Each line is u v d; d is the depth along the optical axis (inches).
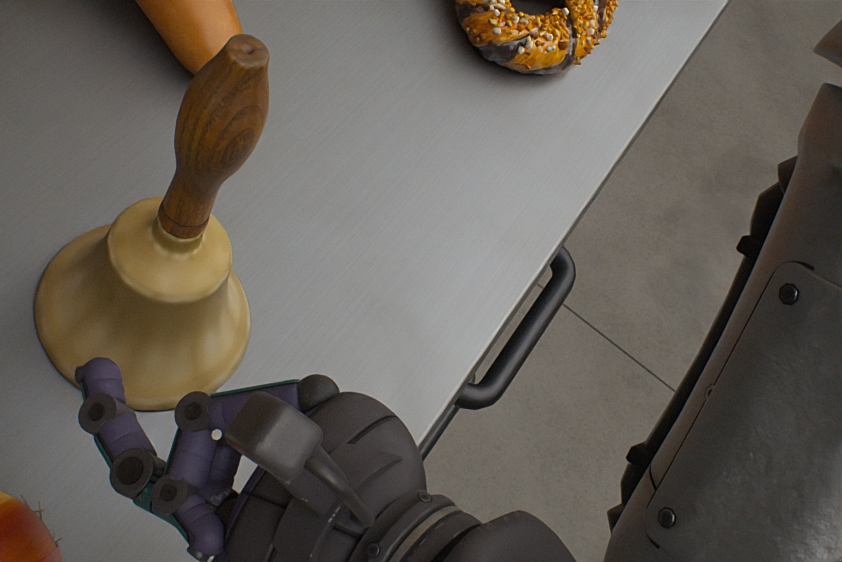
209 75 13.01
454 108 22.55
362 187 20.63
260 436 9.33
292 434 9.42
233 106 13.06
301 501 10.56
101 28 20.12
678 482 9.17
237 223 19.18
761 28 87.91
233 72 12.80
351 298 19.33
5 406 16.11
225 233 16.46
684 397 10.24
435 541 10.73
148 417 16.85
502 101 23.19
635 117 24.55
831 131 8.46
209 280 15.93
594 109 24.16
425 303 19.88
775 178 79.43
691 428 9.22
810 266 8.61
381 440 11.53
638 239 71.13
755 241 9.80
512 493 58.35
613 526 10.43
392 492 11.26
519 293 20.83
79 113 19.05
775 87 84.78
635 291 68.81
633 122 24.45
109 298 15.98
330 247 19.69
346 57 22.10
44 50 19.41
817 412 8.58
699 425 9.14
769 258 8.98
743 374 8.90
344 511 11.08
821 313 8.53
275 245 19.26
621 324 67.04
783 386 8.70
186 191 14.57
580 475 60.55
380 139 21.38
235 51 12.76
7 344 16.57
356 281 19.54
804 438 8.63
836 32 8.69
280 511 11.24
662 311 68.85
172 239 15.37
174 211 14.96
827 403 8.54
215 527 11.61
